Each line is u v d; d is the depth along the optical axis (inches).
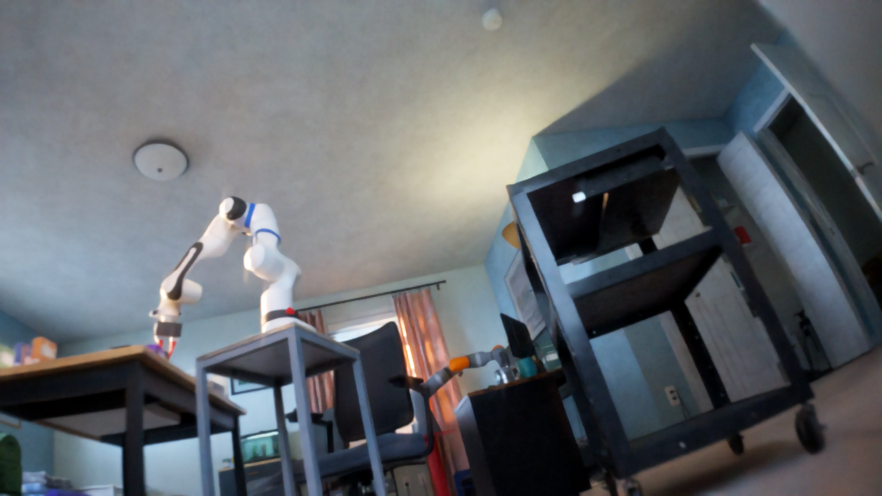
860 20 10.58
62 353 171.67
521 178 147.21
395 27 90.46
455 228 171.44
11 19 61.45
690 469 62.06
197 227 131.33
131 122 92.15
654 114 137.50
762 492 32.54
